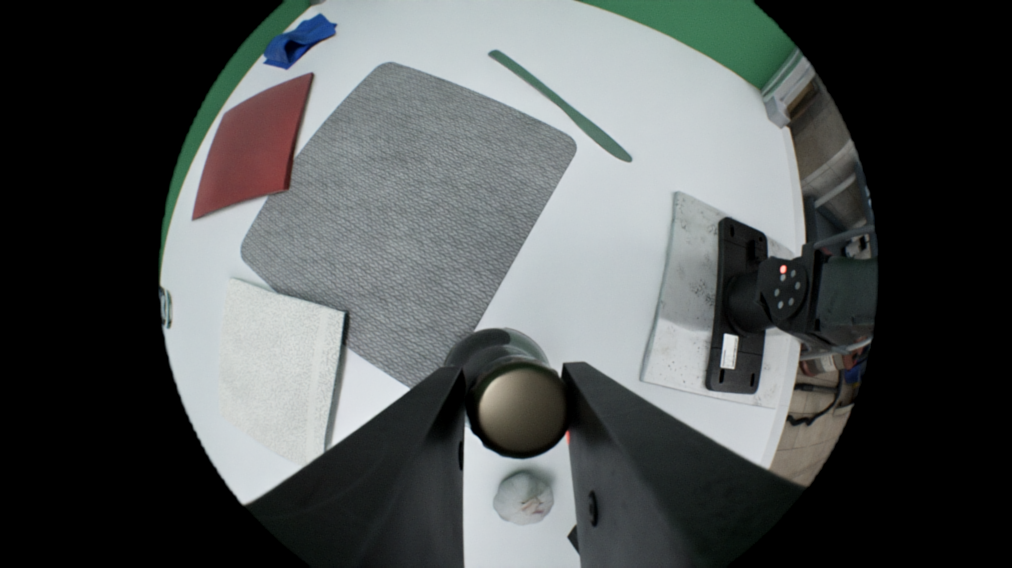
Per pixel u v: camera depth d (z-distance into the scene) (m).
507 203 0.338
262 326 0.266
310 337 0.271
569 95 0.382
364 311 0.300
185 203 0.298
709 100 0.416
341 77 0.361
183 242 0.287
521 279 0.326
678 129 0.391
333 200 0.320
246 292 0.271
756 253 0.331
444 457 0.064
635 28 0.438
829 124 0.645
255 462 0.247
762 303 0.257
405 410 0.064
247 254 0.296
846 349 0.794
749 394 0.304
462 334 0.306
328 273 0.304
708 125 0.402
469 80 0.374
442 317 0.307
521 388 0.080
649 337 0.326
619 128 0.379
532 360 0.087
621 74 0.403
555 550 0.267
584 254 0.338
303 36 0.354
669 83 0.412
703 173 0.379
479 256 0.323
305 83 0.338
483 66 0.381
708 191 0.374
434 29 0.393
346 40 0.379
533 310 0.321
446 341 0.303
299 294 0.296
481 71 0.379
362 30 0.386
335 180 0.325
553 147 0.358
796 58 0.295
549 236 0.338
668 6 0.383
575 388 0.081
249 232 0.302
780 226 0.380
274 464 0.253
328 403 0.262
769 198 0.388
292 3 0.328
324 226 0.313
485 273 0.320
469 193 0.336
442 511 0.055
